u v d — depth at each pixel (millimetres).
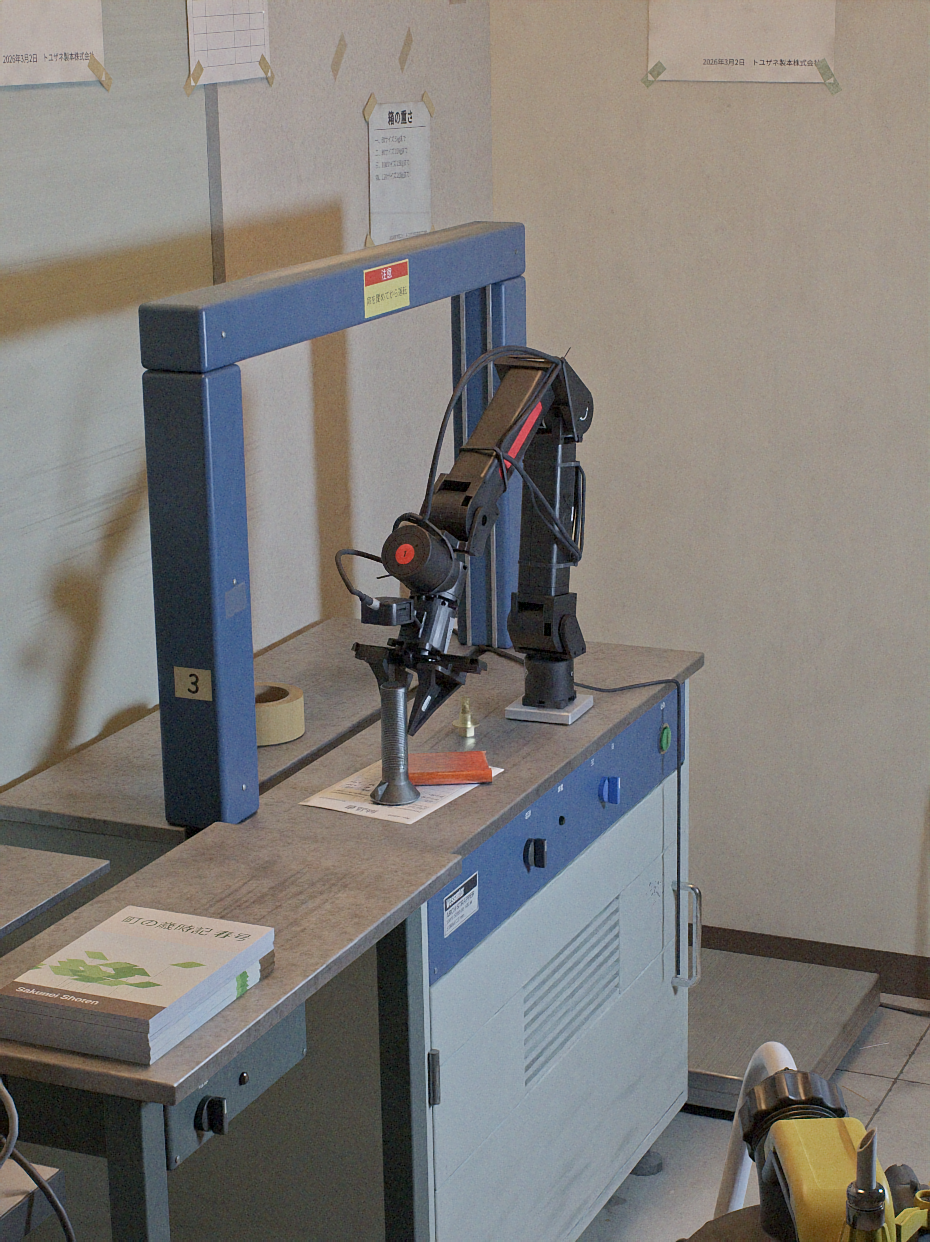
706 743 4094
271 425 3392
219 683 2627
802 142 3784
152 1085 1962
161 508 2600
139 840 2716
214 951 2116
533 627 2994
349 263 2857
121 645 3083
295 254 3412
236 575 2636
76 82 2883
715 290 3898
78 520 2968
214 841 2497
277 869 2416
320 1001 2670
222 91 3192
